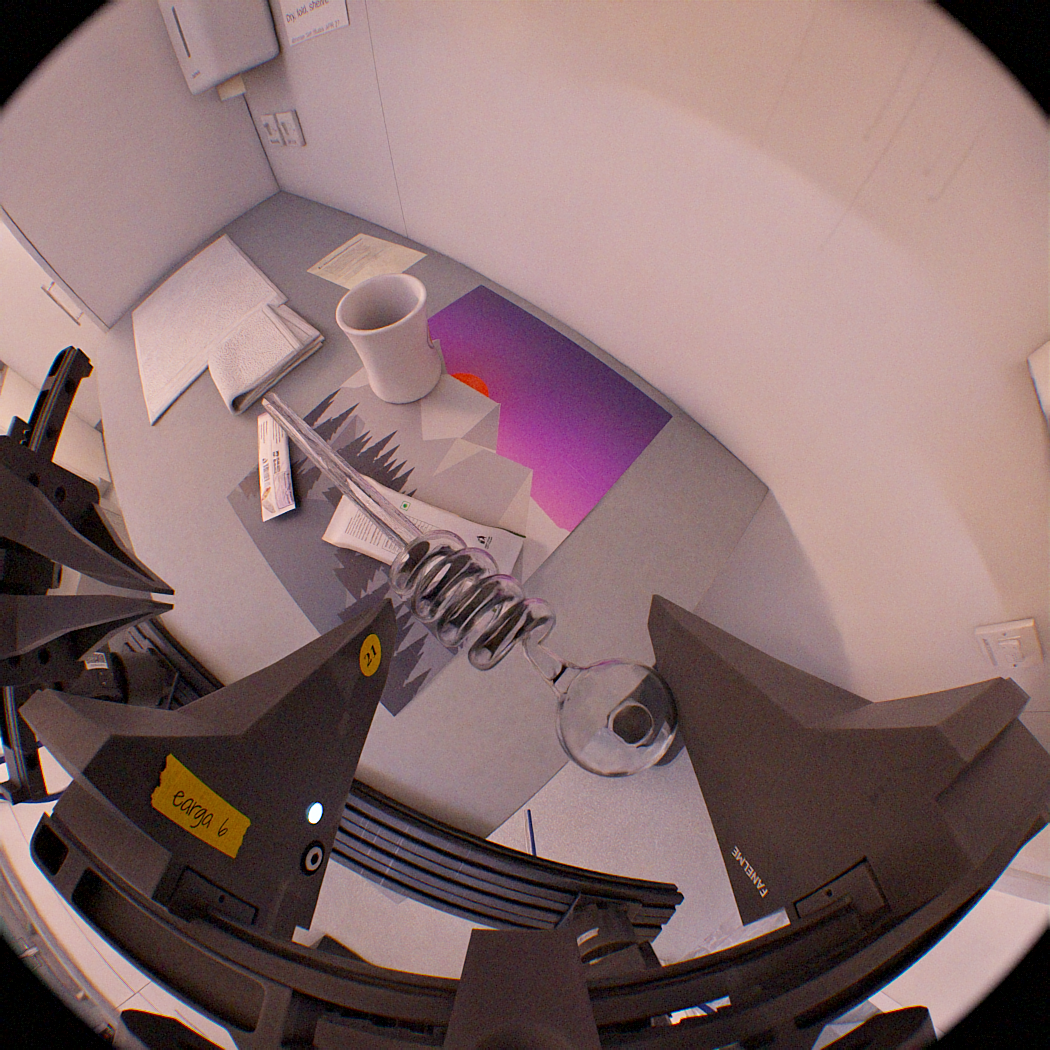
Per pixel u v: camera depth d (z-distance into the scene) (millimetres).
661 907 225
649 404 408
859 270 152
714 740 60
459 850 244
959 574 208
